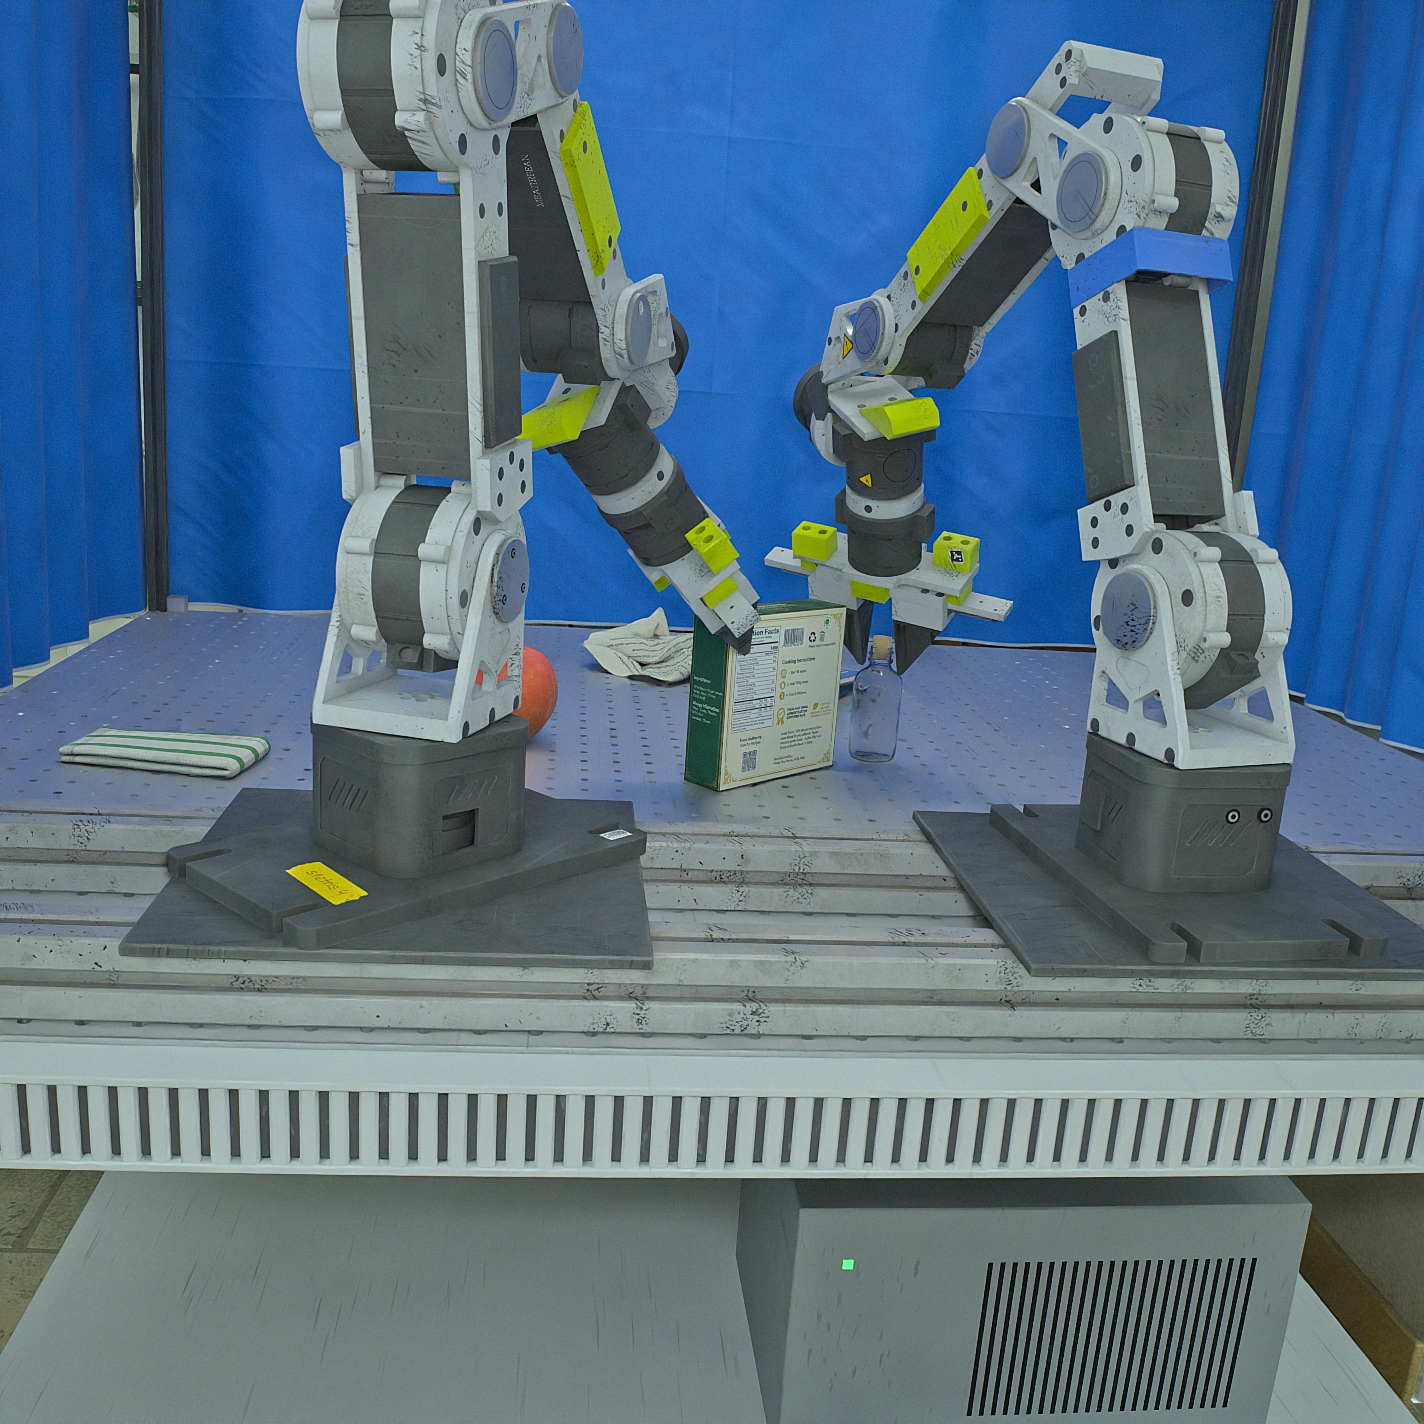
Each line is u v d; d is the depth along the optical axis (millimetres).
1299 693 1504
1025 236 846
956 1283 1063
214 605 1602
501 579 653
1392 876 818
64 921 614
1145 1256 1074
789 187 1540
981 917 800
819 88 1521
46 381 1274
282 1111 575
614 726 1176
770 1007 632
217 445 1555
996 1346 1081
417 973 611
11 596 1208
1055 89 758
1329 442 1451
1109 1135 621
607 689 1316
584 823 742
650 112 1507
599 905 656
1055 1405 1101
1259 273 1573
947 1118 607
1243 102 1558
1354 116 1409
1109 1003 656
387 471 655
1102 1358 1094
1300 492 1488
